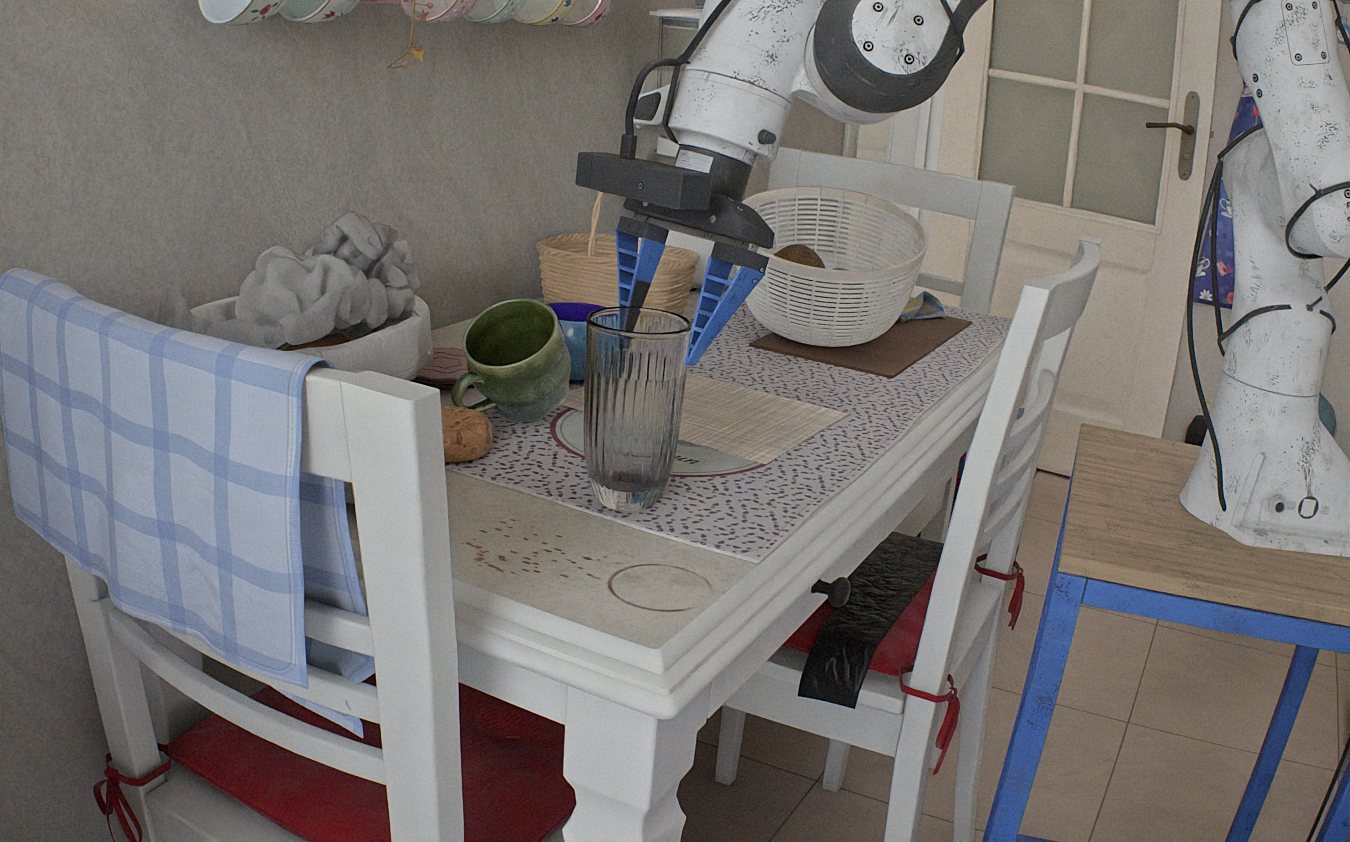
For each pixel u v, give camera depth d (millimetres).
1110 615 2496
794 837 1715
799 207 1552
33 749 977
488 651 769
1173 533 1054
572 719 775
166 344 679
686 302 1553
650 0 1741
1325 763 1903
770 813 1771
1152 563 985
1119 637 2397
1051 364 1461
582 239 1628
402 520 661
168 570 730
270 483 666
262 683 1287
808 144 2423
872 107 819
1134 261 3087
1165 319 3077
